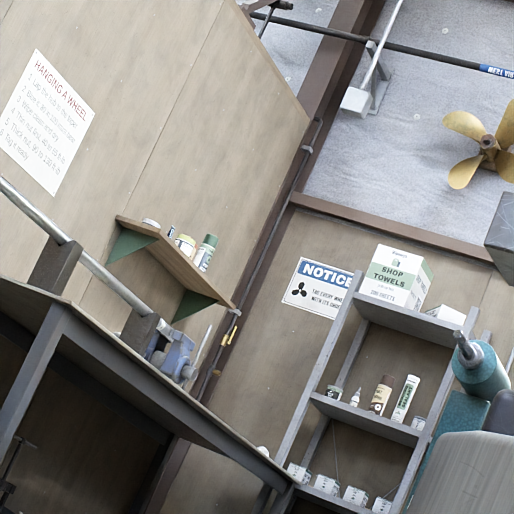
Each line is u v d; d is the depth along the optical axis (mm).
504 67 6798
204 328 6359
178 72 5624
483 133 6572
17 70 4709
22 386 3909
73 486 5679
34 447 4593
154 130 5570
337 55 6925
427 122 6832
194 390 6550
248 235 6521
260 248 6798
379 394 5975
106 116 5247
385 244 6604
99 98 5178
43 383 5302
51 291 4124
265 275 6767
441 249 6468
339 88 7102
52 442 5458
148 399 5316
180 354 4857
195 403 4767
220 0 5779
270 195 6623
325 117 7053
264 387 6500
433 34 7064
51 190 5046
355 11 7006
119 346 4280
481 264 6370
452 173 6500
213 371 6407
